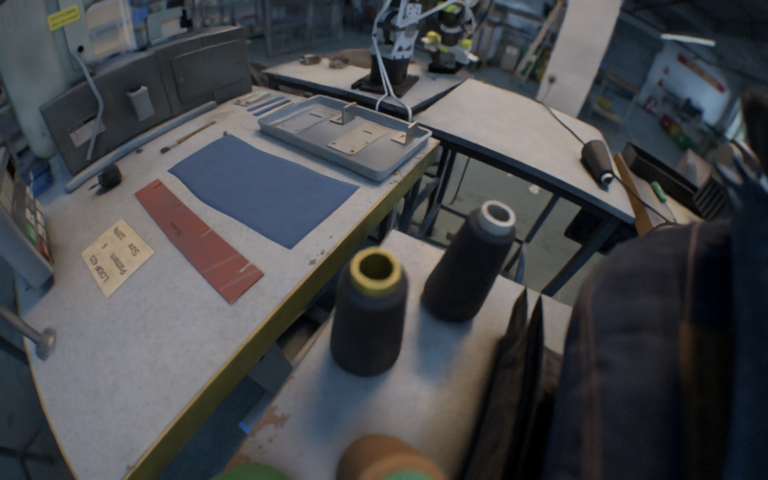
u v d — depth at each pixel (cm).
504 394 13.4
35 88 16.7
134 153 35.4
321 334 21.1
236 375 19.1
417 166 38.2
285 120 43.4
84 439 10.1
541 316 15.6
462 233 17.5
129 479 9.8
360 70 73.5
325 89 62.5
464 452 15.6
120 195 28.3
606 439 5.7
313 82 63.1
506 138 50.4
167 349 17.2
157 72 33.9
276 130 37.9
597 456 5.4
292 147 38.0
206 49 39.3
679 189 43.4
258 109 47.2
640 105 683.3
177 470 54.0
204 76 42.1
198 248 24.0
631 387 6.5
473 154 49.7
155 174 31.8
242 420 70.4
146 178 31.1
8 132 172.8
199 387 15.9
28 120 17.8
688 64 473.6
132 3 263.9
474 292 18.9
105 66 29.3
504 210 16.8
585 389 7.8
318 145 35.1
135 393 14.2
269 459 14.2
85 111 25.6
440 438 16.3
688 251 7.8
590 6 198.7
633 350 7.4
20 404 40.6
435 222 128.1
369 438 13.9
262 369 56.2
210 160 34.4
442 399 18.3
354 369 17.3
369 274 14.9
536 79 450.6
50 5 12.5
